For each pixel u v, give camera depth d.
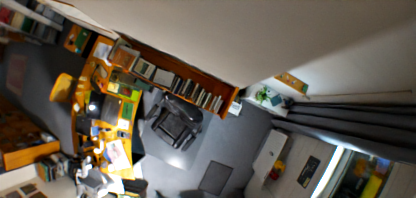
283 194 1.594
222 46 0.548
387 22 0.112
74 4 0.769
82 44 2.124
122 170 1.942
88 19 1.159
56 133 2.688
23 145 1.706
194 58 0.964
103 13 0.758
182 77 1.445
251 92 2.050
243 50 0.494
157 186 2.665
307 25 0.232
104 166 1.862
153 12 0.493
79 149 1.947
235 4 0.280
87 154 1.946
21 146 1.648
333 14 0.173
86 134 1.884
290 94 1.855
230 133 2.691
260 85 2.051
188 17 0.431
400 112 0.537
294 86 1.258
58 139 2.684
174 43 0.812
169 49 1.033
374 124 0.743
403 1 0.070
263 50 0.423
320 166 1.290
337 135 1.061
